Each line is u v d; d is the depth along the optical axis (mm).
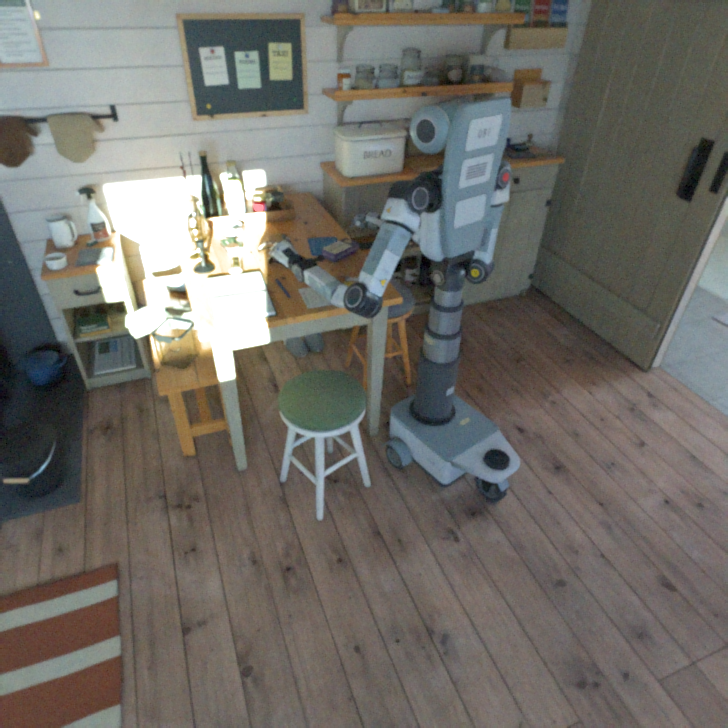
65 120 2222
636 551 2008
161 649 1682
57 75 2196
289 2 2350
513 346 3070
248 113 2534
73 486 2179
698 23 2252
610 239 2934
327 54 2527
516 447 2426
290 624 1755
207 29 2288
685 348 3097
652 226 2668
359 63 2604
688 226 2486
